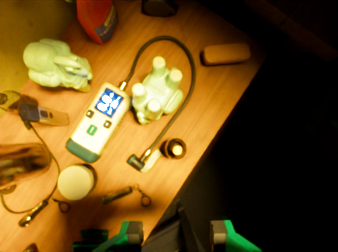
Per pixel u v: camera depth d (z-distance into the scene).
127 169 0.426
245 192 1.286
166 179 0.428
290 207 1.294
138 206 0.423
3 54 0.411
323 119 0.864
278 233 1.282
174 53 0.443
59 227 0.413
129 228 0.144
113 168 0.425
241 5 0.510
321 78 1.350
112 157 0.426
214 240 0.137
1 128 0.418
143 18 0.444
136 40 0.441
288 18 0.409
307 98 0.927
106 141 0.393
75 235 0.414
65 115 0.413
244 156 1.298
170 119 0.435
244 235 1.272
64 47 0.340
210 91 0.443
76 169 0.380
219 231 0.138
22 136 0.419
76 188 0.378
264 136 1.255
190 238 0.840
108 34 0.408
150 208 0.424
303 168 1.311
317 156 0.894
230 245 0.133
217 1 0.475
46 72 0.327
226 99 0.443
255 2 0.426
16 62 0.447
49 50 0.317
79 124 0.385
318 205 1.303
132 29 0.442
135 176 0.426
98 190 0.421
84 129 0.383
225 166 1.289
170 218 1.257
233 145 1.298
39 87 0.426
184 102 0.431
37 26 0.439
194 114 0.438
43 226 0.412
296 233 1.287
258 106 1.319
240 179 1.289
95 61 0.435
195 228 1.261
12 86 0.478
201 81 0.443
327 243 1.293
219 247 0.138
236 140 1.301
